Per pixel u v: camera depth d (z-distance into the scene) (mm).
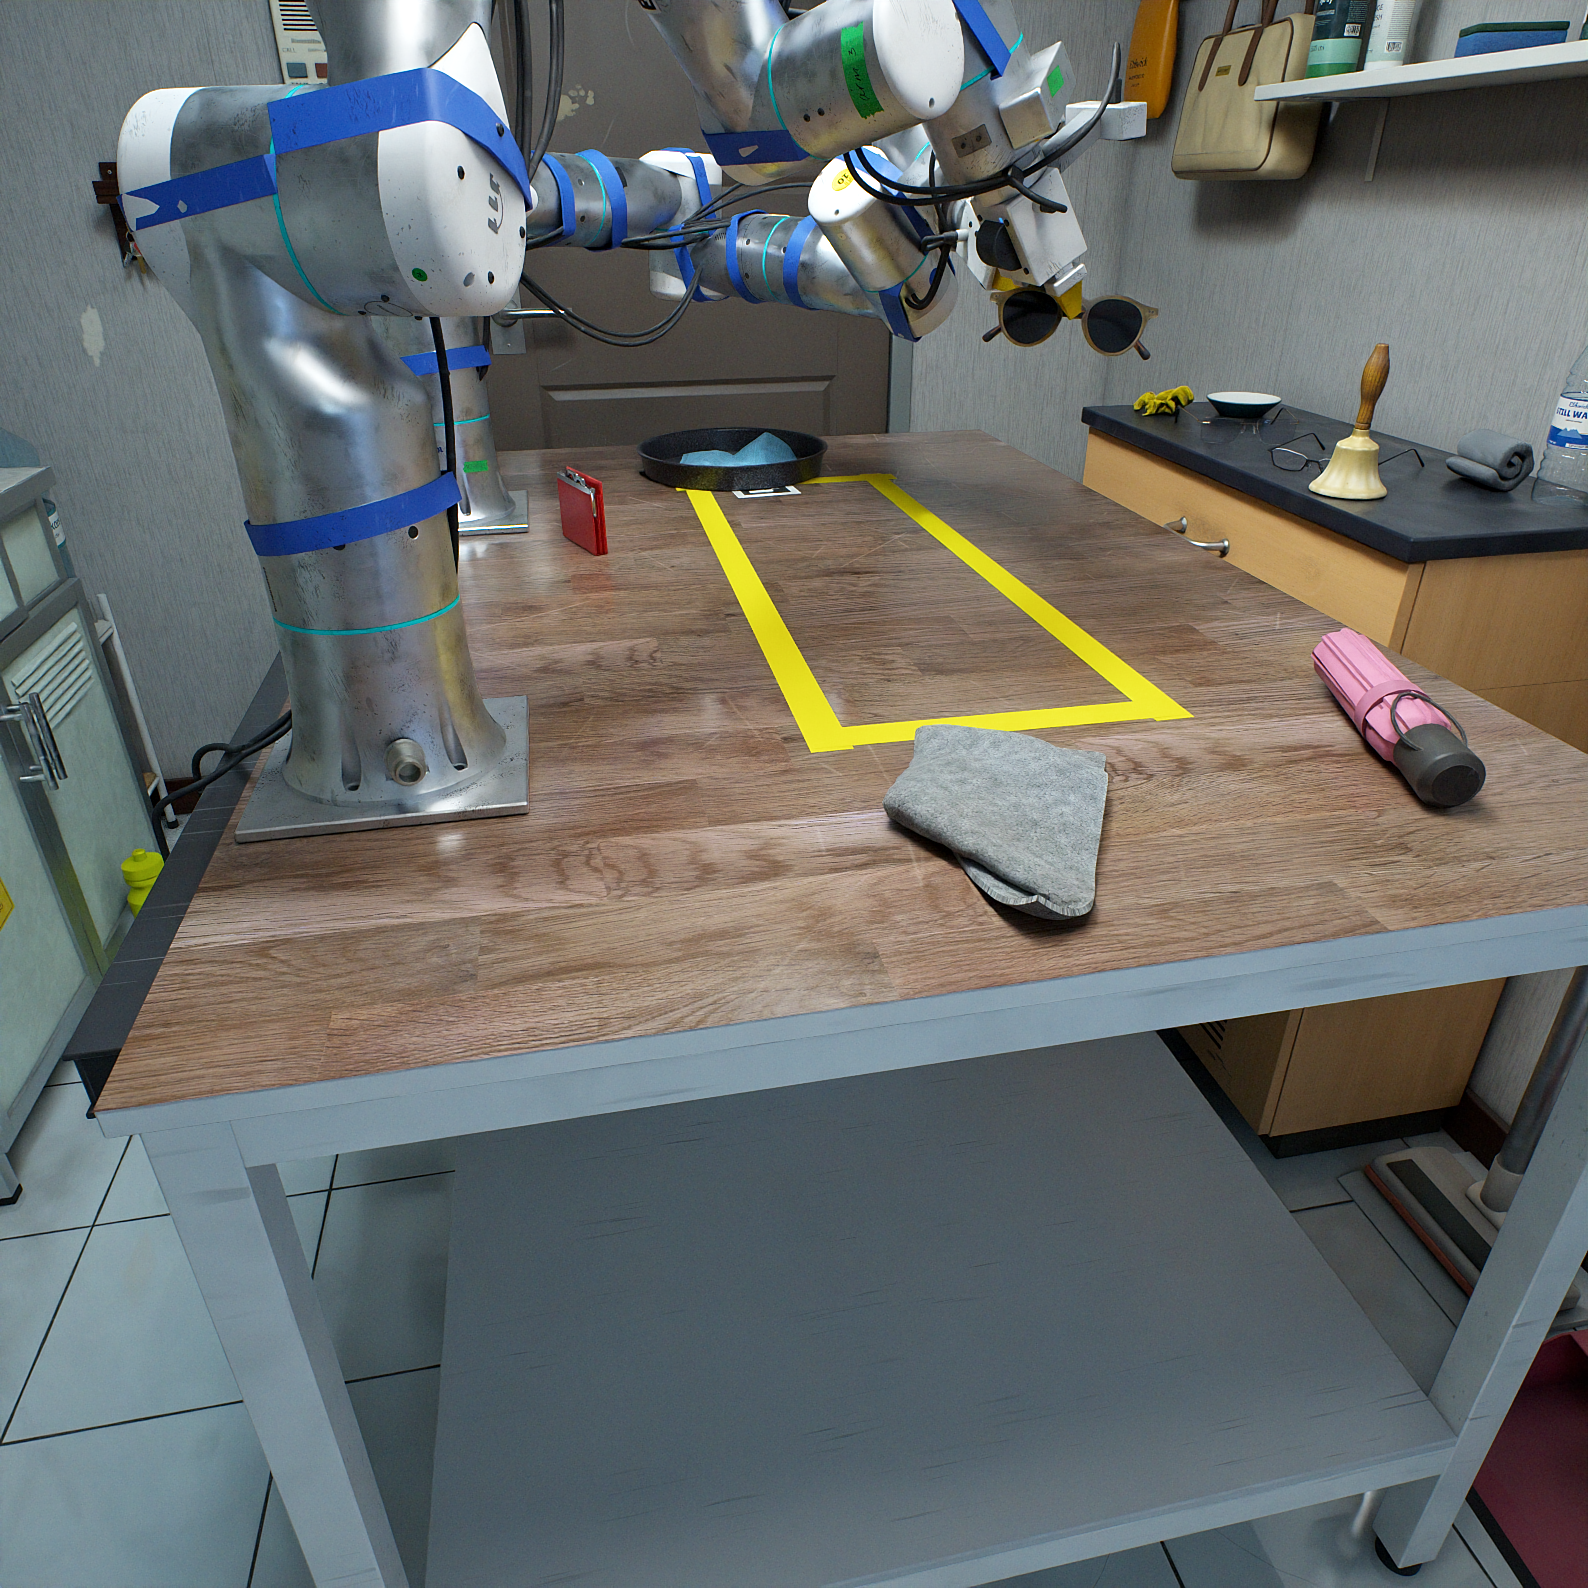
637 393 2247
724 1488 951
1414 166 1510
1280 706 929
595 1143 1295
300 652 738
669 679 987
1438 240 1482
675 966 624
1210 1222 1192
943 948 637
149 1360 1310
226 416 683
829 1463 970
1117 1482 954
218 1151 565
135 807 2007
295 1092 545
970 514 1476
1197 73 1809
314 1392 661
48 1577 1106
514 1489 951
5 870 1551
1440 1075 1539
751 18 843
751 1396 1024
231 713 2384
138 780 2018
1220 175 1769
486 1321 1093
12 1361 1310
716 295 1538
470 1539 916
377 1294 1387
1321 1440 985
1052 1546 928
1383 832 748
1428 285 1507
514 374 2183
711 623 1113
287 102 593
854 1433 993
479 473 1408
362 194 593
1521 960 701
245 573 2256
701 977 615
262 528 700
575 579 1240
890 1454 976
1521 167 1347
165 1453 1214
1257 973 658
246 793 804
